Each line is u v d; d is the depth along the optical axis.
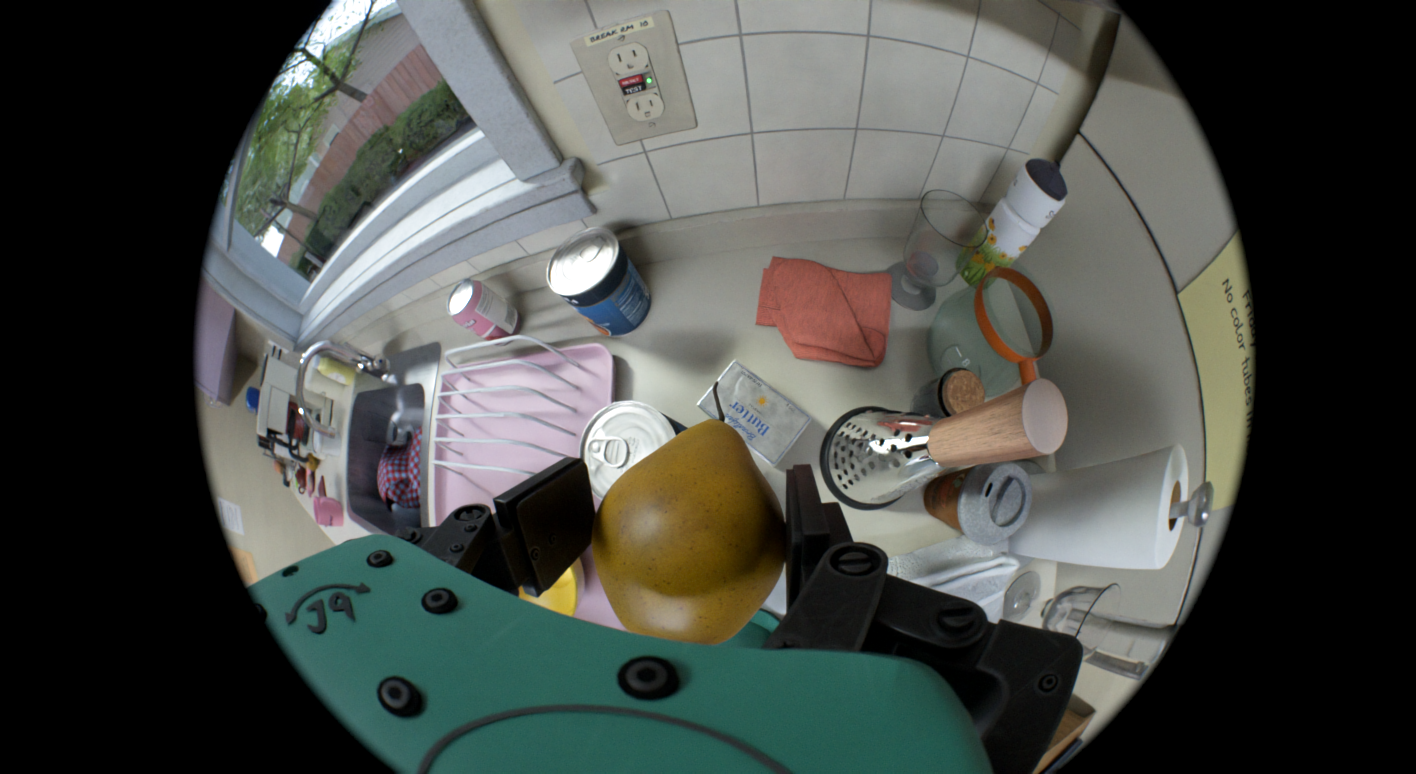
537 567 0.068
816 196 0.363
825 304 0.376
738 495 0.085
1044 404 0.086
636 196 0.346
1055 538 0.165
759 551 0.077
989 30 0.116
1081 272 0.230
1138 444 0.140
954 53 0.157
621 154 0.286
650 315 0.418
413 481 0.495
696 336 0.399
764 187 0.349
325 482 0.426
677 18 0.158
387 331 0.492
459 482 0.372
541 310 0.450
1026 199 0.217
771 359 0.377
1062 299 0.275
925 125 0.248
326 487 0.420
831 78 0.214
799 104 0.244
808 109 0.249
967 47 0.145
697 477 0.088
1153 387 0.123
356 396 0.486
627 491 0.088
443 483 0.372
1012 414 0.093
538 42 0.150
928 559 0.249
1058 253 0.266
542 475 0.084
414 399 0.545
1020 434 0.087
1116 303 0.178
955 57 0.161
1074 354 0.263
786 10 0.152
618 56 0.183
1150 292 0.119
